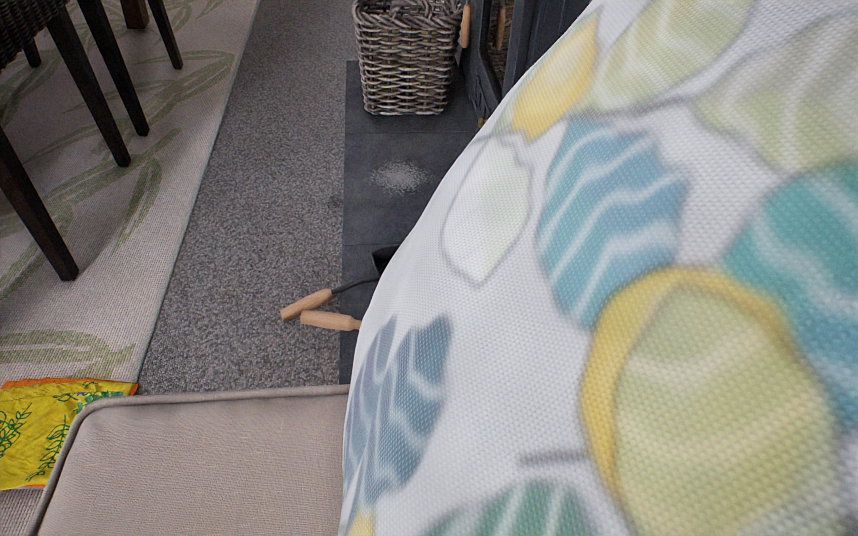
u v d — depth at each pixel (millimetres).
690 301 118
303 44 1968
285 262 1194
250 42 1949
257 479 333
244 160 1448
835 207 105
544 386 144
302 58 1889
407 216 1323
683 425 106
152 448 342
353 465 216
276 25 2067
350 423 244
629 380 121
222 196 1337
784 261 108
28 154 1394
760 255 112
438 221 228
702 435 102
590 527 113
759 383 100
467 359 170
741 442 97
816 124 117
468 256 197
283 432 356
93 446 341
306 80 1780
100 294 1090
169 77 1723
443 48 1528
